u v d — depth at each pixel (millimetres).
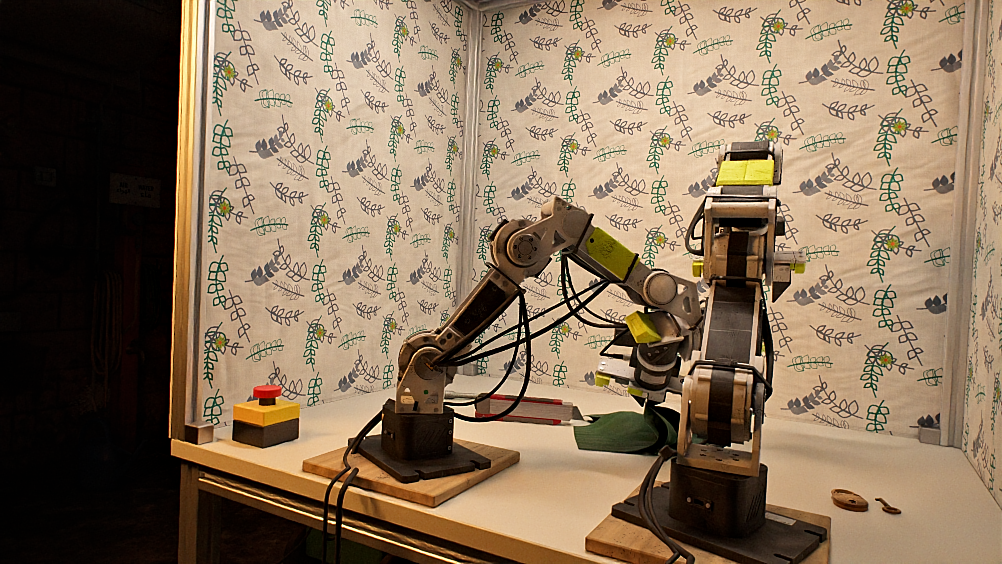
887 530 695
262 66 1027
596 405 1273
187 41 901
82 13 2660
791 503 766
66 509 2543
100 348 3137
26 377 2941
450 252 1535
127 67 3125
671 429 974
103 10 2697
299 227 1112
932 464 959
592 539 608
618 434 1028
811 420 1197
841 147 1172
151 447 3392
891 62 1133
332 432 990
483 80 1560
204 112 911
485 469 800
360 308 1262
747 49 1254
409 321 1406
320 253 1160
